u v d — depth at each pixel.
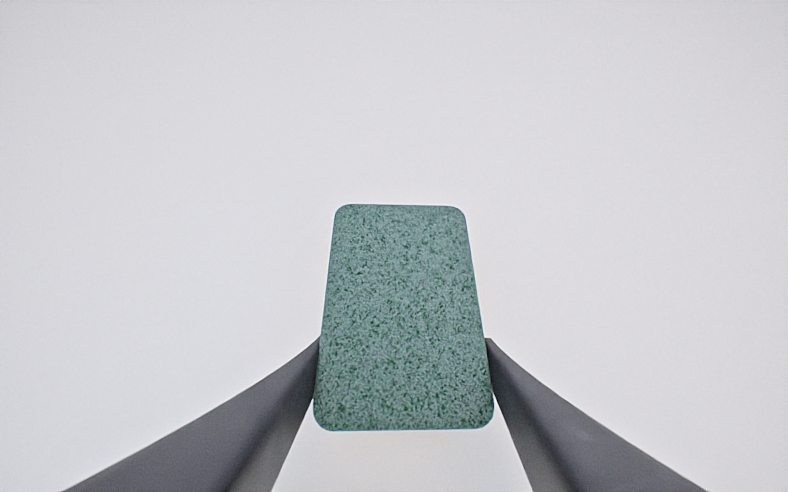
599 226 0.183
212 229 0.168
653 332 0.151
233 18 0.285
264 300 0.149
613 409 0.132
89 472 0.113
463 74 0.257
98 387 0.127
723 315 0.157
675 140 0.227
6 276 0.149
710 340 0.150
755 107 0.254
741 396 0.138
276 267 0.158
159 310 0.144
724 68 0.284
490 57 0.273
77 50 0.247
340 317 0.115
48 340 0.135
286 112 0.221
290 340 0.140
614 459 0.060
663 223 0.186
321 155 0.201
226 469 0.057
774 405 0.136
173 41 0.261
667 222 0.187
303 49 0.264
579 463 0.060
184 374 0.131
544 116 0.234
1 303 0.142
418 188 0.191
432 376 0.106
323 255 0.163
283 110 0.222
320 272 0.158
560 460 0.062
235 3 0.300
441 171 0.199
